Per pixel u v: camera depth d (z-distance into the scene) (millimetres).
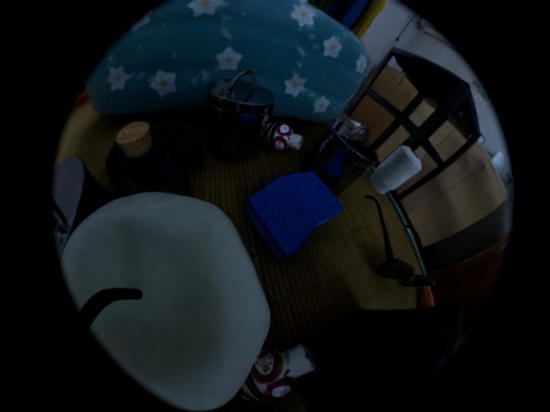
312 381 62
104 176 96
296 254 143
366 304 138
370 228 208
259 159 195
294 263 138
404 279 158
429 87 602
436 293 843
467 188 657
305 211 141
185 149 121
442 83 379
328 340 86
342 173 166
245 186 164
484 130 469
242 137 146
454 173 764
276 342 93
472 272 529
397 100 1141
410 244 236
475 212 586
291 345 94
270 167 194
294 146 192
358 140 165
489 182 435
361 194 245
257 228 135
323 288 133
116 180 82
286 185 150
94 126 107
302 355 61
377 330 76
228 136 141
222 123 128
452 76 225
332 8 349
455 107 287
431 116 403
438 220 933
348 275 151
